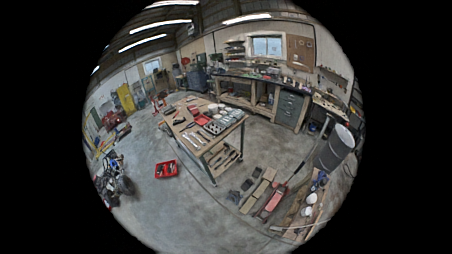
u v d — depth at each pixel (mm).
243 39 1913
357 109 568
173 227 668
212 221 791
